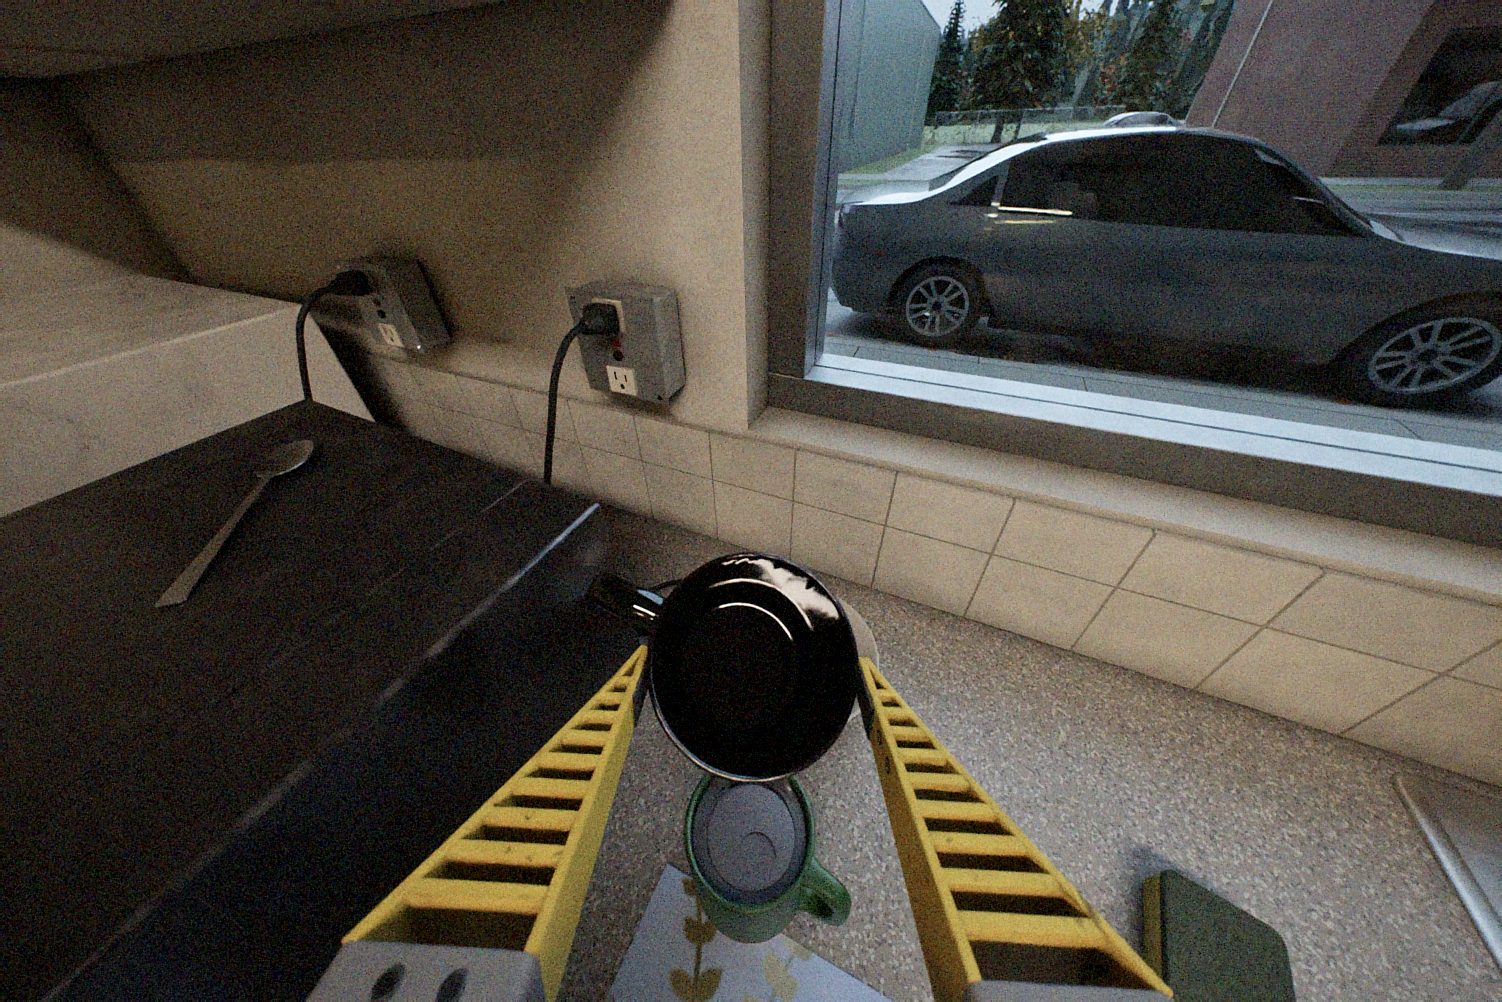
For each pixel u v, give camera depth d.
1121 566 0.417
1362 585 0.346
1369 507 0.372
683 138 0.374
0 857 0.183
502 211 0.490
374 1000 0.080
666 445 0.578
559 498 0.353
